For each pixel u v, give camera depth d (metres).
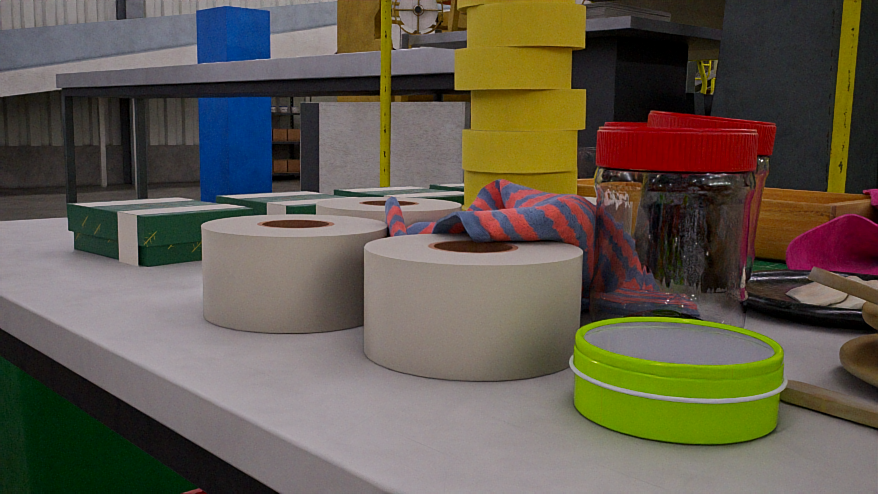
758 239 0.737
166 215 0.680
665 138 0.437
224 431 0.358
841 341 0.481
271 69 4.345
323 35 11.387
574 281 0.415
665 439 0.322
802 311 0.508
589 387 0.343
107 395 0.527
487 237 0.448
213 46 7.837
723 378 0.317
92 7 10.718
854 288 0.376
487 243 0.459
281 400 0.364
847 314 0.496
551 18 0.735
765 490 0.283
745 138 0.443
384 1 2.722
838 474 0.297
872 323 0.389
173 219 0.685
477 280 0.387
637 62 2.430
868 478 0.294
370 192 0.918
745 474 0.295
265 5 12.327
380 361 0.416
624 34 2.316
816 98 2.034
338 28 7.245
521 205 0.498
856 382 0.404
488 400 0.368
